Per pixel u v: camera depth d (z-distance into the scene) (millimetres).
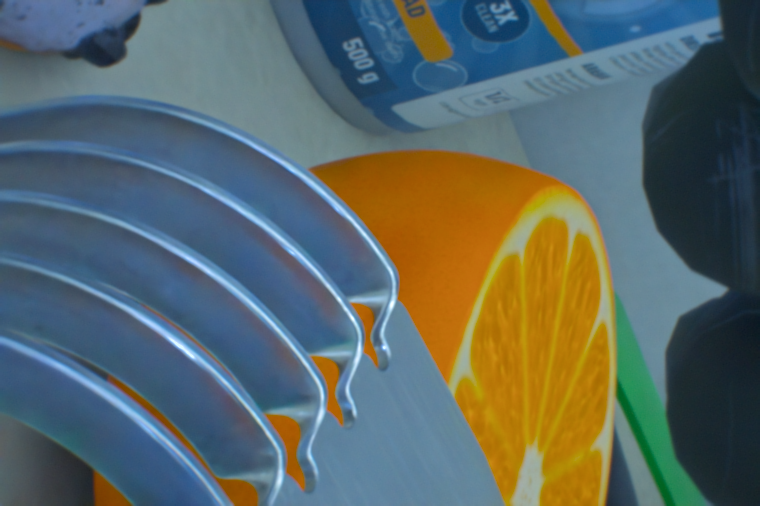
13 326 184
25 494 343
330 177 332
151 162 198
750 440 119
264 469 182
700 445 121
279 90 449
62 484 352
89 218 189
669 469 491
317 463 191
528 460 340
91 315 181
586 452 370
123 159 198
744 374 119
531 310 333
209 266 189
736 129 107
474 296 308
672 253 571
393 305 208
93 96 210
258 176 207
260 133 438
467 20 440
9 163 202
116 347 181
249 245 198
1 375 173
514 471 335
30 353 171
